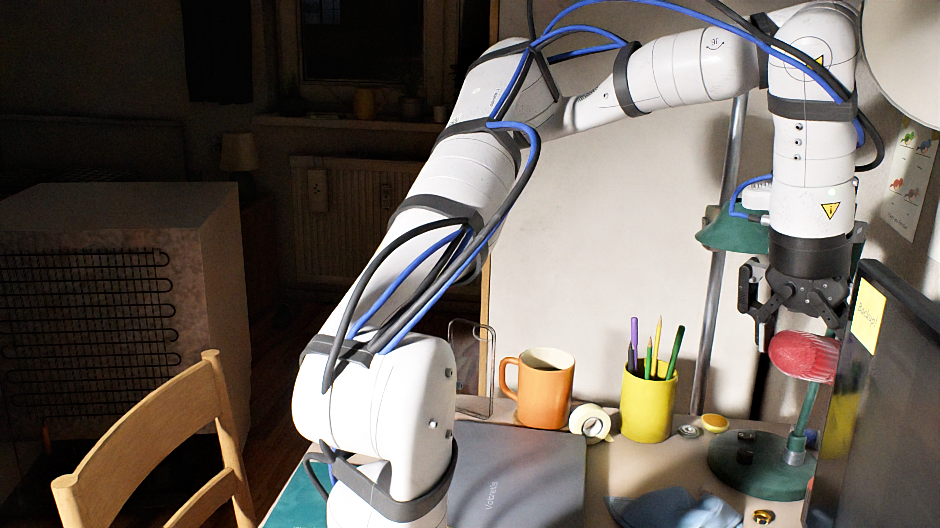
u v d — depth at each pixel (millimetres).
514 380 1499
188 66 2973
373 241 3187
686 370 1438
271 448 2244
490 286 1441
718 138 1289
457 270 465
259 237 3196
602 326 1434
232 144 3064
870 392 569
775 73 596
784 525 828
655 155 1314
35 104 3356
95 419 1842
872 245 975
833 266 660
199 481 2029
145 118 3300
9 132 3375
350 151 3211
